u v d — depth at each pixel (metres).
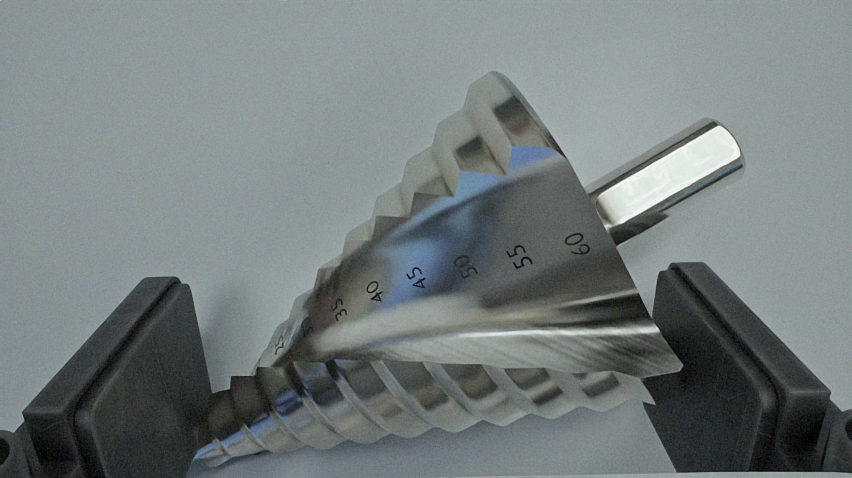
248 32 0.141
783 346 0.083
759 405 0.077
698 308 0.095
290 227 0.133
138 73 0.139
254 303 0.130
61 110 0.138
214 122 0.137
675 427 0.104
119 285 0.131
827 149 0.134
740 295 0.129
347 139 0.136
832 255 0.130
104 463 0.080
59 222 0.134
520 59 0.138
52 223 0.134
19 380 0.128
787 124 0.135
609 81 0.137
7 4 0.143
